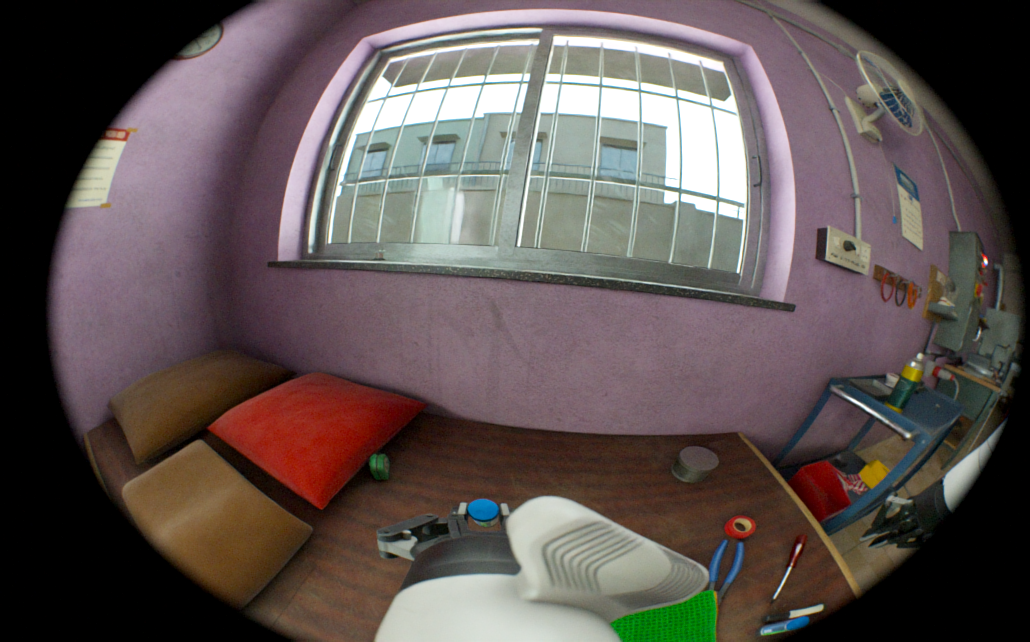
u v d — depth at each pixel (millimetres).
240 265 615
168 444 155
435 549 67
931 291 375
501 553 64
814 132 353
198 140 245
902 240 384
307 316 634
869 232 414
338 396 494
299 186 576
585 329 575
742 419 614
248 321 674
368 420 456
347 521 251
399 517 297
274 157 499
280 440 307
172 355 379
